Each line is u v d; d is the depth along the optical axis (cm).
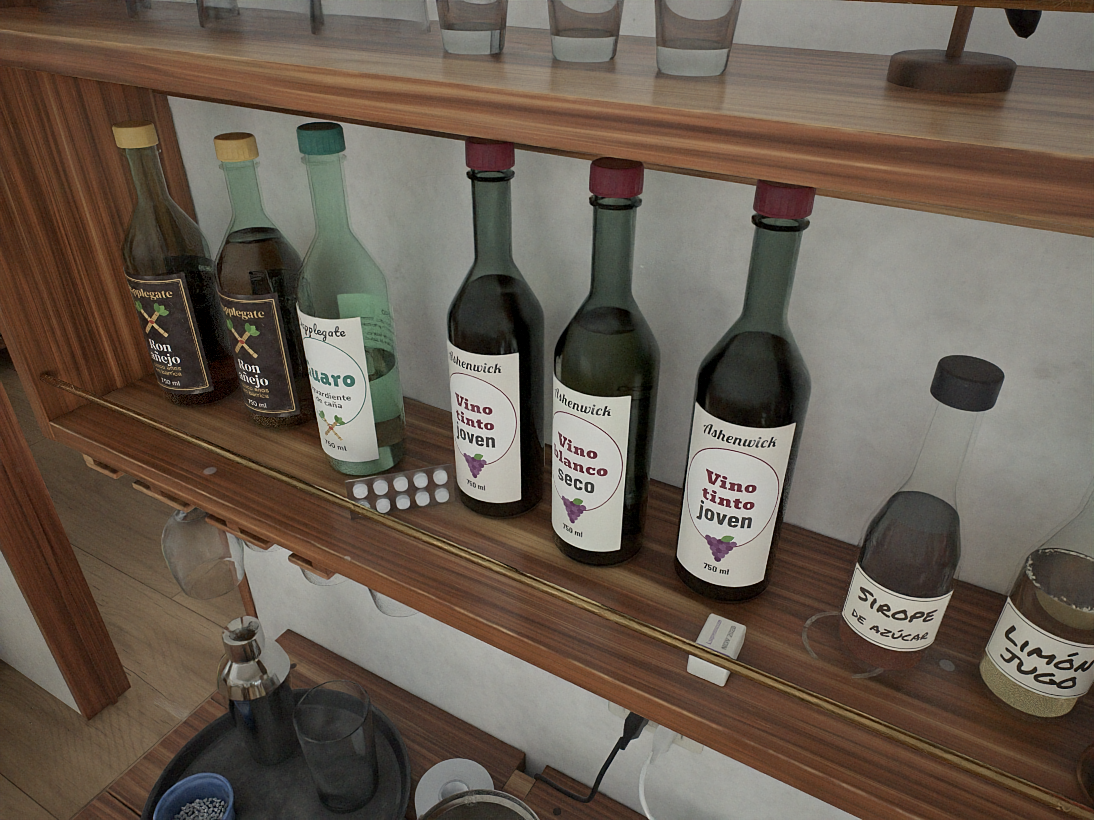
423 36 51.3
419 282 74.1
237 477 70.0
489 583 59.1
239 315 69.5
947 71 35.4
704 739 49.9
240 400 81.3
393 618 105.0
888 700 50.6
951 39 36.9
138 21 56.9
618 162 47.5
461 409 60.5
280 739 99.0
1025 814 44.1
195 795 95.9
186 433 67.2
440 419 78.6
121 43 46.9
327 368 63.9
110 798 97.8
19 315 72.4
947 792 45.2
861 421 58.3
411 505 66.2
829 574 60.4
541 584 52.4
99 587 247.1
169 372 77.2
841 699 50.6
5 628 205.2
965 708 50.1
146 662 222.4
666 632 48.9
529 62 42.2
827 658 53.4
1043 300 48.5
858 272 53.4
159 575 251.9
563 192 61.9
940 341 52.8
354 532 63.9
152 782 99.6
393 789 98.7
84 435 75.4
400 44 47.8
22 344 73.3
